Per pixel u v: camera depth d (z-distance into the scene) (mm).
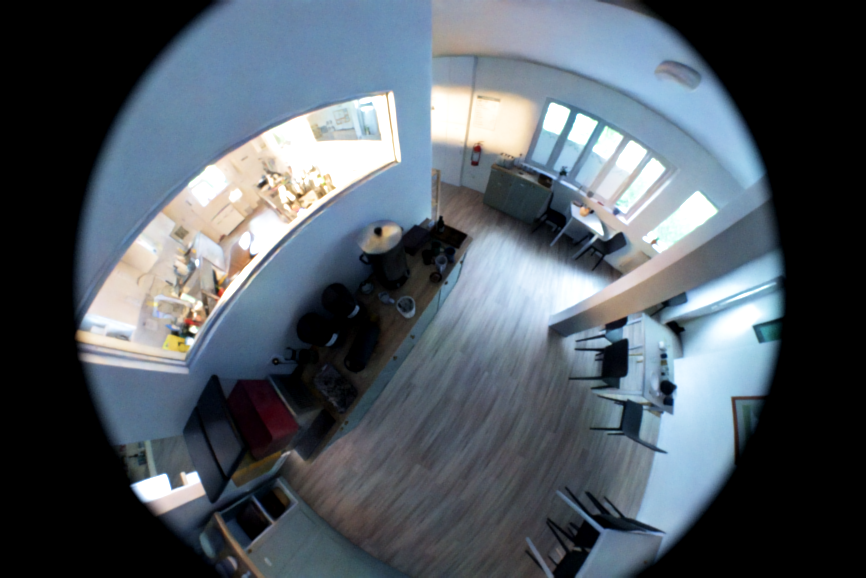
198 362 270
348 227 759
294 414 498
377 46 258
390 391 1518
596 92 756
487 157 2495
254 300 461
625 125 800
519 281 2135
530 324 1838
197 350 279
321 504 782
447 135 2409
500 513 780
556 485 850
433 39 698
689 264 339
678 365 970
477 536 646
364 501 877
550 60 664
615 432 1001
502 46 677
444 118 2143
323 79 250
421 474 1079
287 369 759
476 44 737
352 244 848
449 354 1708
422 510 855
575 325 1469
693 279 342
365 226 797
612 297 926
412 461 1153
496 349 1716
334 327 831
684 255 350
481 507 846
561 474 910
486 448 1199
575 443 1070
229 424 226
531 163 2175
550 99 1206
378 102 517
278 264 510
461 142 2384
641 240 1574
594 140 1255
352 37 190
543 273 2200
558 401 1360
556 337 1736
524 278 2158
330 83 275
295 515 542
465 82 1466
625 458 769
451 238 1303
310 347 896
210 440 177
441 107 1983
